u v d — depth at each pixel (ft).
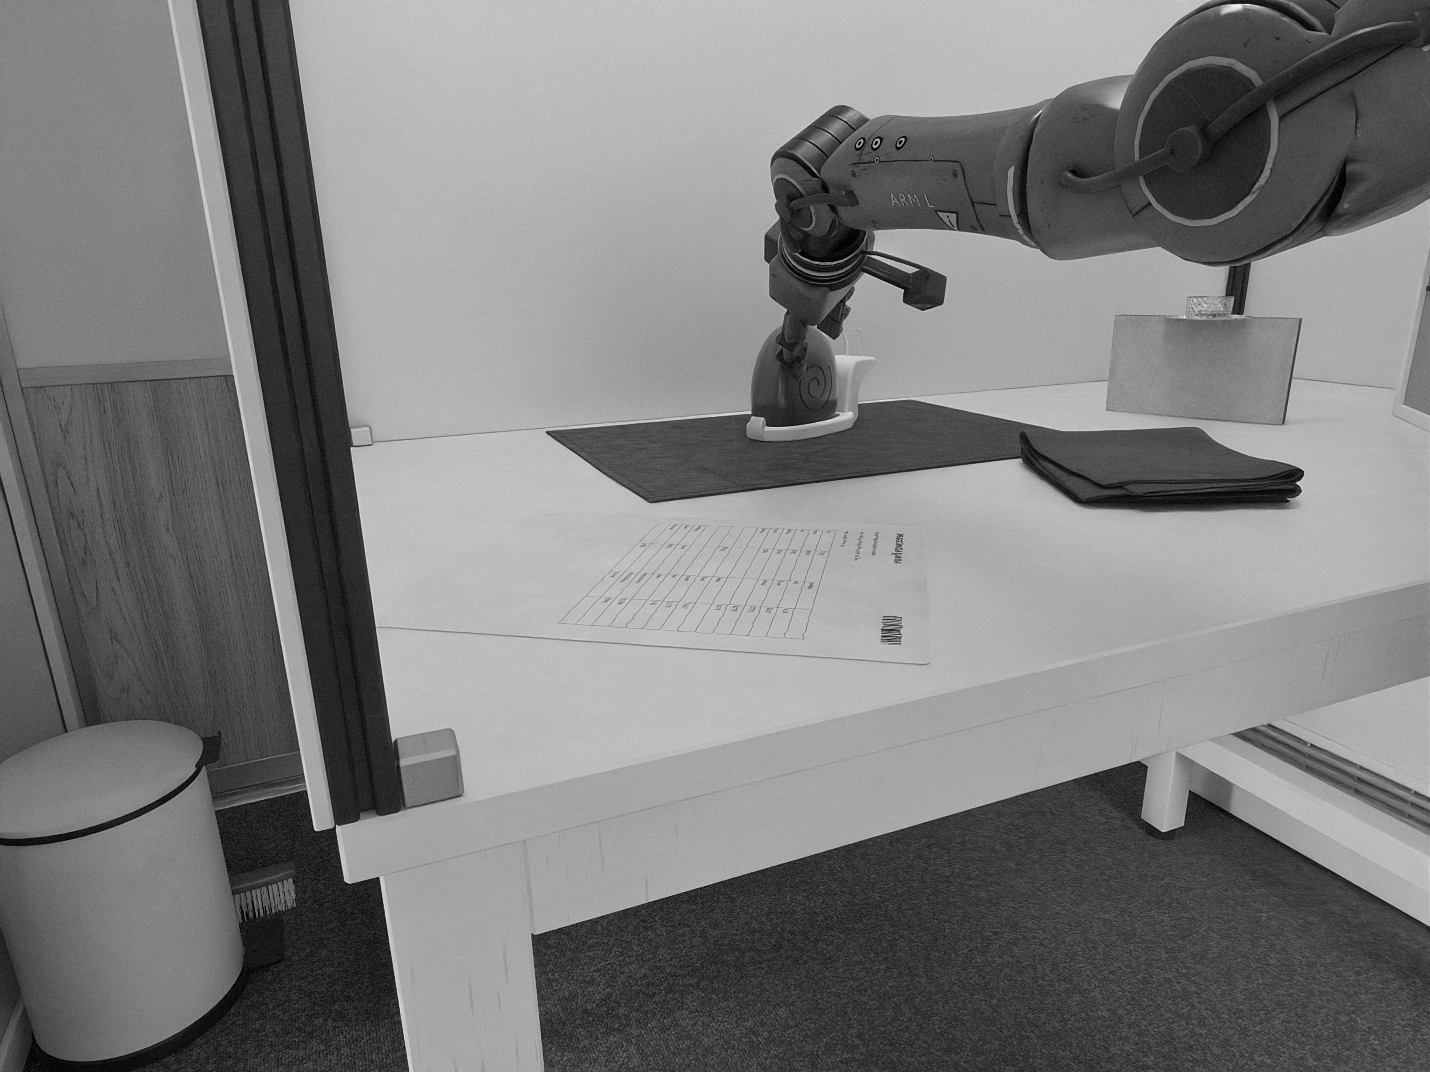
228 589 5.317
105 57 4.458
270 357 0.789
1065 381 4.105
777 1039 3.778
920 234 3.617
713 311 3.367
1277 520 1.935
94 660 5.118
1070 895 4.598
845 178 1.824
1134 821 5.191
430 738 0.982
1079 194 1.337
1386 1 0.923
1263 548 1.753
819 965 4.172
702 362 3.404
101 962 3.526
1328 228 1.072
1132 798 5.412
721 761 1.091
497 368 3.119
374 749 0.919
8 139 4.384
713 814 1.148
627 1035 3.812
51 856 3.358
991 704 1.241
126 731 3.817
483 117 2.895
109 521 4.972
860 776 1.227
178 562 5.168
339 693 0.893
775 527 1.950
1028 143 1.409
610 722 1.132
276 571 0.838
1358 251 3.818
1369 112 0.966
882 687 1.210
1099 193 1.306
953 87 3.502
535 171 2.998
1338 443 2.708
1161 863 4.827
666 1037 3.798
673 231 3.229
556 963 4.215
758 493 2.251
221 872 3.955
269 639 5.487
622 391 3.314
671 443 2.870
